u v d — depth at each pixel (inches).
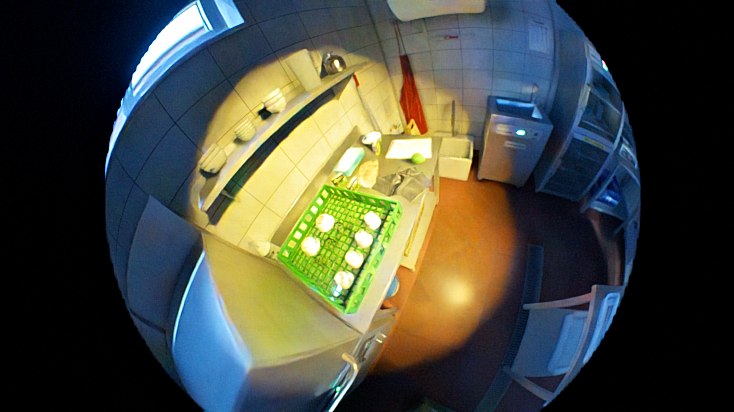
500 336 29.72
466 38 33.65
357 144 49.39
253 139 17.81
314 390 10.56
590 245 26.58
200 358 4.80
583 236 30.24
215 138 18.73
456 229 55.61
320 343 12.10
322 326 16.15
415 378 30.74
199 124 15.63
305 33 24.92
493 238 48.29
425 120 69.63
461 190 64.23
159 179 11.45
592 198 26.88
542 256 36.75
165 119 10.11
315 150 38.70
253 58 18.98
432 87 55.92
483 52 34.65
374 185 36.04
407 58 49.54
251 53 18.18
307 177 38.51
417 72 53.25
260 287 16.30
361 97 43.57
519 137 37.46
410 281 50.63
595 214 29.67
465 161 57.64
